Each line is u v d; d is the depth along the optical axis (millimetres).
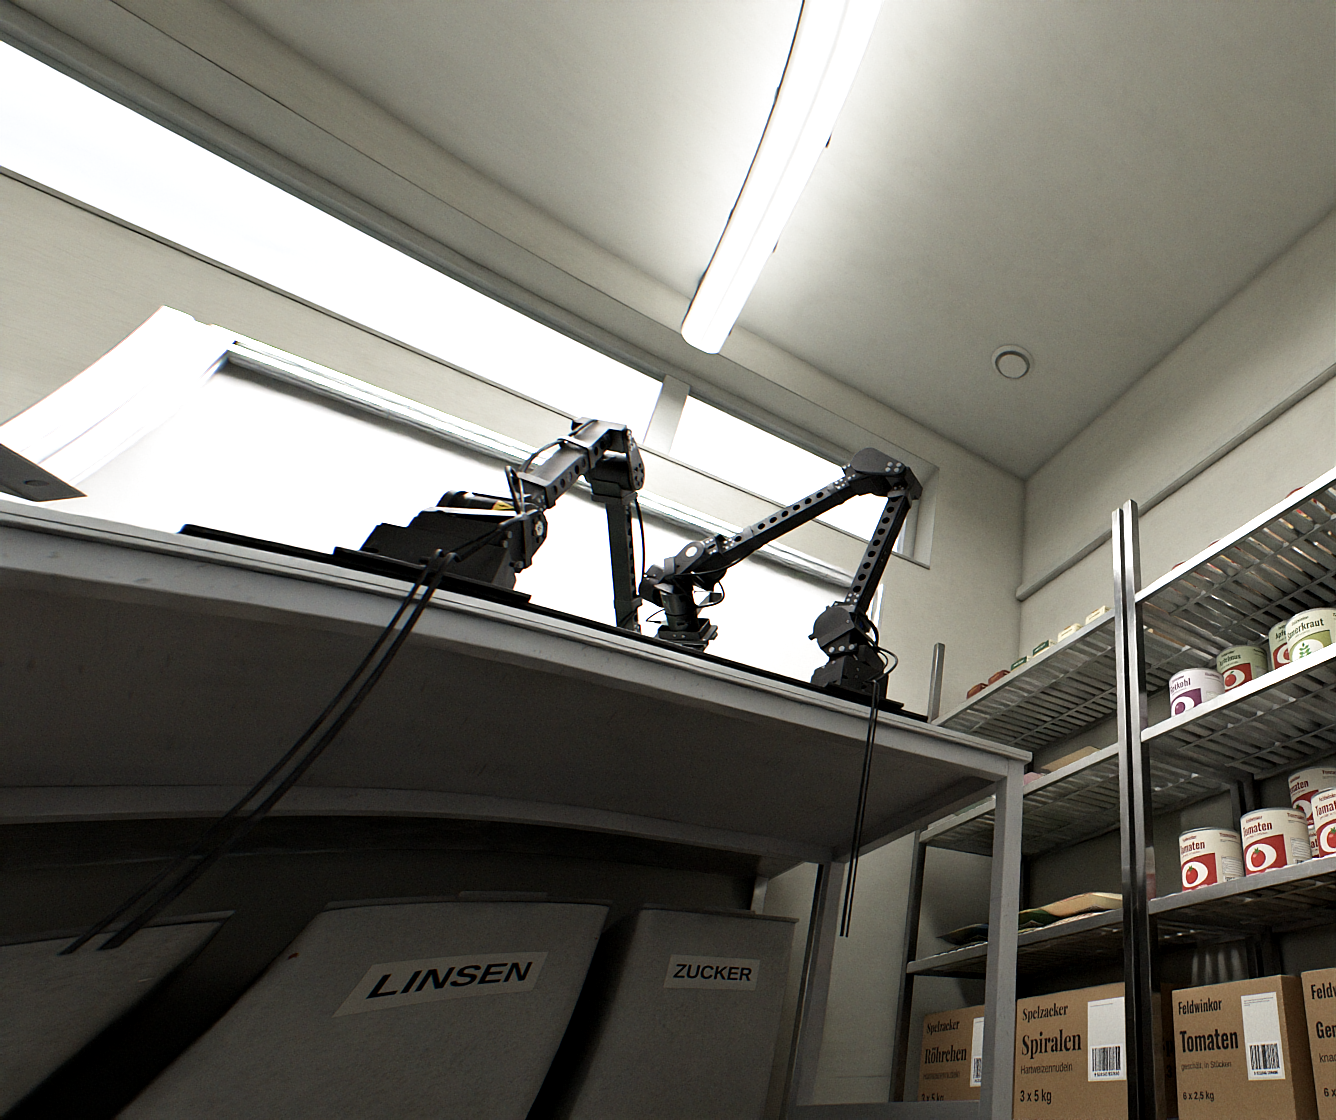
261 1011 1493
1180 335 3404
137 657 1097
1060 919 2435
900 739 1367
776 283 3121
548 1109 1768
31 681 1142
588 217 2923
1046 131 2659
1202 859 1867
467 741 1354
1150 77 2533
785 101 2275
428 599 945
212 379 1691
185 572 923
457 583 1022
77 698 1180
